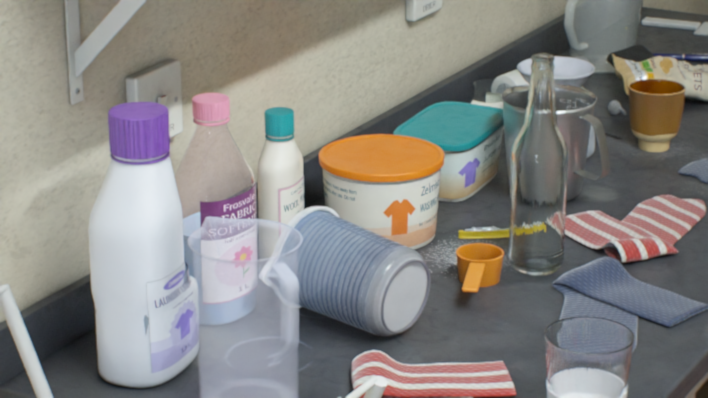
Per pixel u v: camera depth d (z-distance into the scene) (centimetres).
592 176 234.1
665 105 251.9
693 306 204.6
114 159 182.3
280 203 208.4
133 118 179.9
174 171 211.6
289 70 230.4
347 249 196.4
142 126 179.9
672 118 253.2
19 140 185.9
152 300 182.9
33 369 174.6
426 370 189.4
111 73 197.6
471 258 215.2
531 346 196.1
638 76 273.2
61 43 189.1
